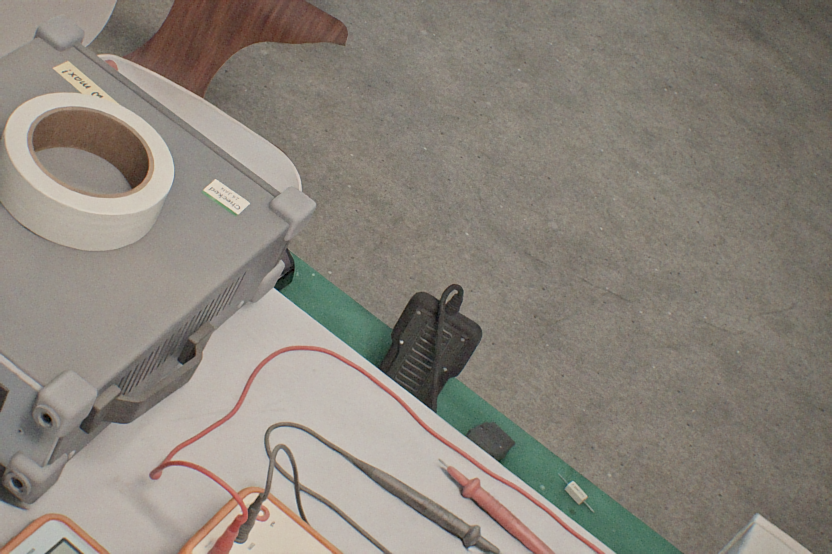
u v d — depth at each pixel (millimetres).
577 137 3624
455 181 3342
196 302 1068
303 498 1125
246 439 1141
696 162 3738
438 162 3365
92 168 1117
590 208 3458
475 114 3534
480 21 3800
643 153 3680
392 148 3337
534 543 1166
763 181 3790
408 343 1657
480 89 3607
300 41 2475
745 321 3392
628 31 4028
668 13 4166
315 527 1111
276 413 1169
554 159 3531
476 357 3000
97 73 1188
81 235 1050
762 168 3828
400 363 1669
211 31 2513
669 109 3851
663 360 3202
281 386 1189
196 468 975
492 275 3180
